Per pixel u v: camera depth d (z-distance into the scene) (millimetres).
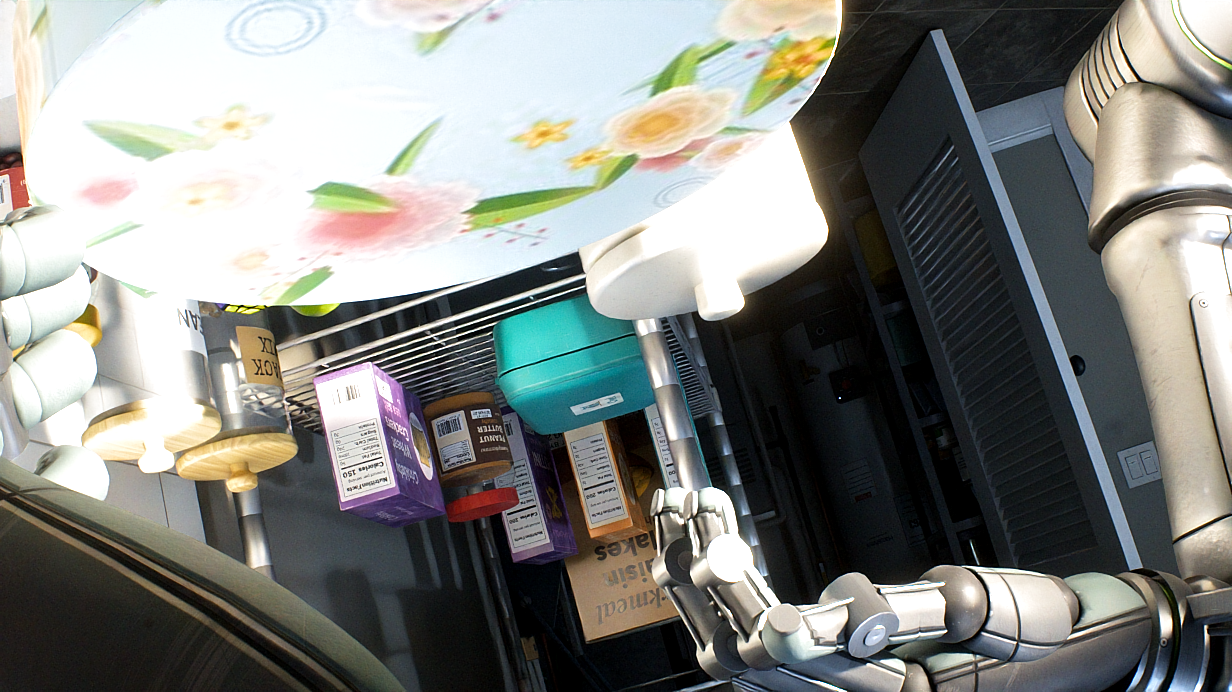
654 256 634
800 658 379
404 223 529
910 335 3897
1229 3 601
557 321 1159
